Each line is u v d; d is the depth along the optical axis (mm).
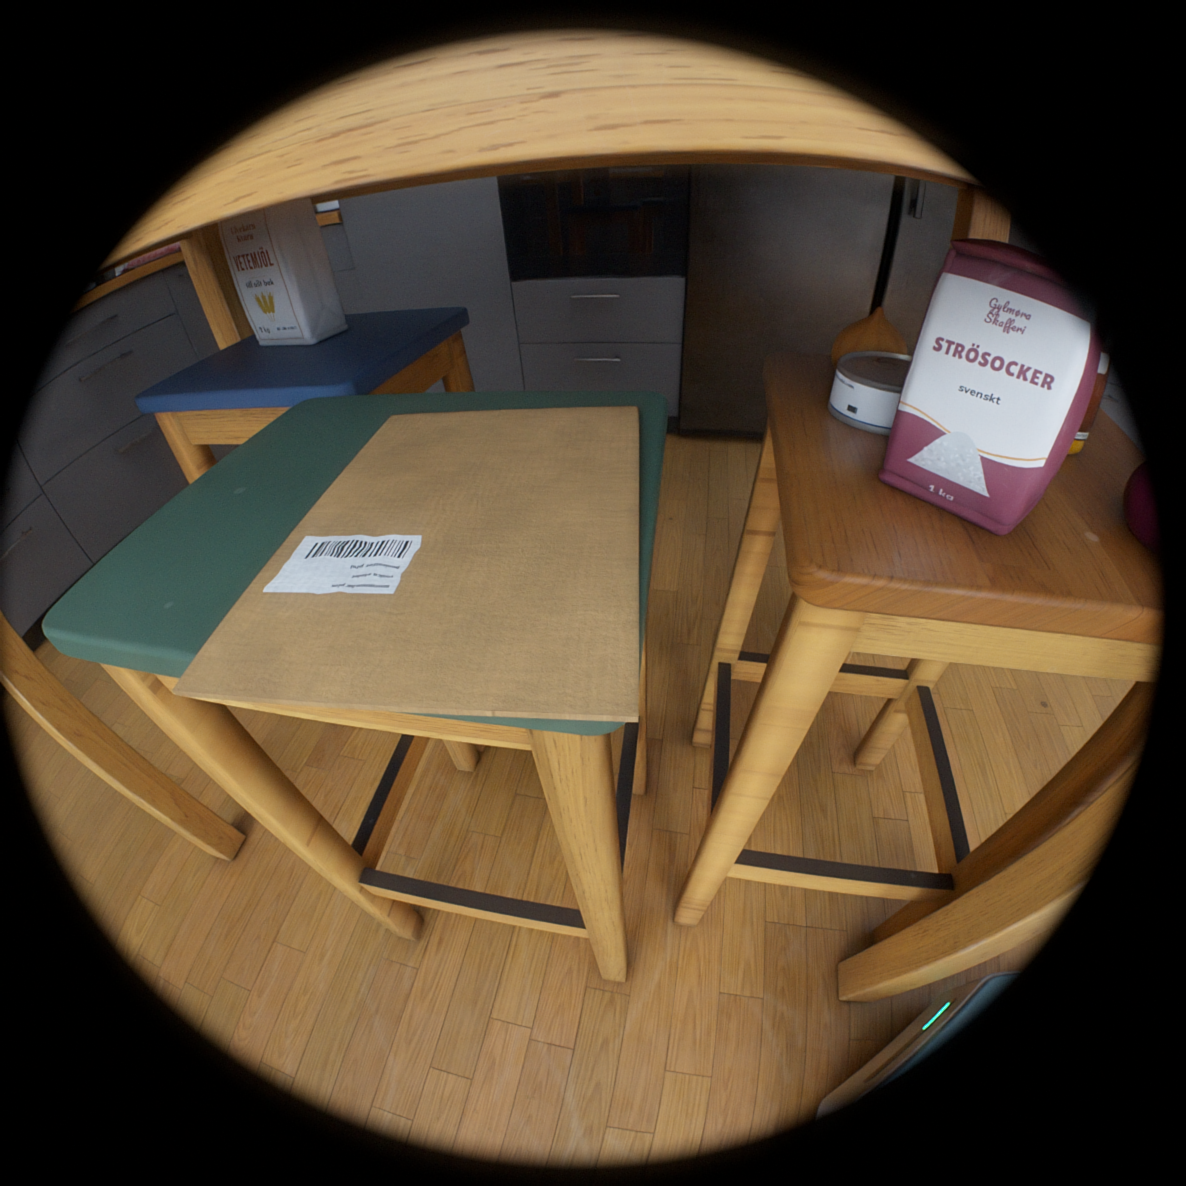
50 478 1288
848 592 252
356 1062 637
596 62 85
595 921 477
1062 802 372
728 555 1442
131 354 1490
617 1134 561
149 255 1499
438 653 221
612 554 264
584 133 96
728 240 1442
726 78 83
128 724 1119
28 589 1254
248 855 883
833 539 268
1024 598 229
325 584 261
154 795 709
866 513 284
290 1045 648
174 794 747
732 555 1440
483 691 204
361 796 969
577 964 738
